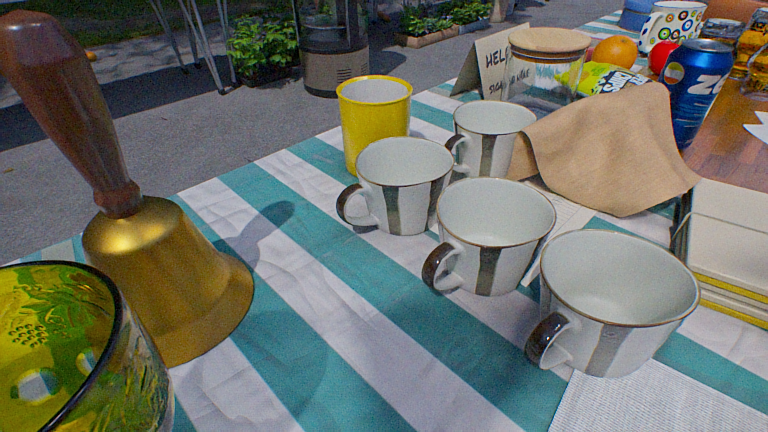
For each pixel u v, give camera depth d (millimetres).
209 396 255
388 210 351
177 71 2959
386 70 2945
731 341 284
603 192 390
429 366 270
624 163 379
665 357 274
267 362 273
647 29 744
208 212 406
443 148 375
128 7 4776
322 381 262
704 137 521
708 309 306
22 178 1822
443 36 3538
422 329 294
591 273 296
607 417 241
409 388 258
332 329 294
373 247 363
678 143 476
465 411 246
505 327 294
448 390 257
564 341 253
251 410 248
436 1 4933
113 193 235
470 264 292
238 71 2778
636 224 386
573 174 400
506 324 296
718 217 339
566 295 305
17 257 1416
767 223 333
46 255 357
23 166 1905
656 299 266
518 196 331
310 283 330
